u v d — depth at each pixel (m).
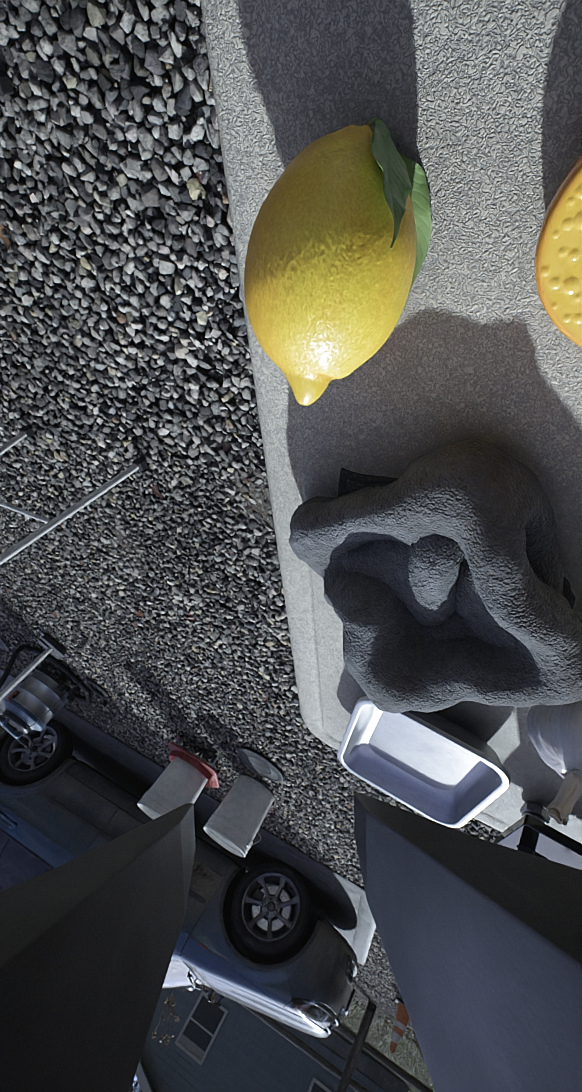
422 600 0.264
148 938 0.082
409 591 0.269
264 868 4.490
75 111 1.052
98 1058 0.066
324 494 0.312
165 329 1.329
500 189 0.177
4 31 1.022
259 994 3.967
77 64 0.999
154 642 2.710
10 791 4.987
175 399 1.472
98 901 0.066
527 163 0.169
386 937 0.092
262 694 2.473
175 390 1.440
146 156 1.047
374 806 0.102
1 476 2.330
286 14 0.175
